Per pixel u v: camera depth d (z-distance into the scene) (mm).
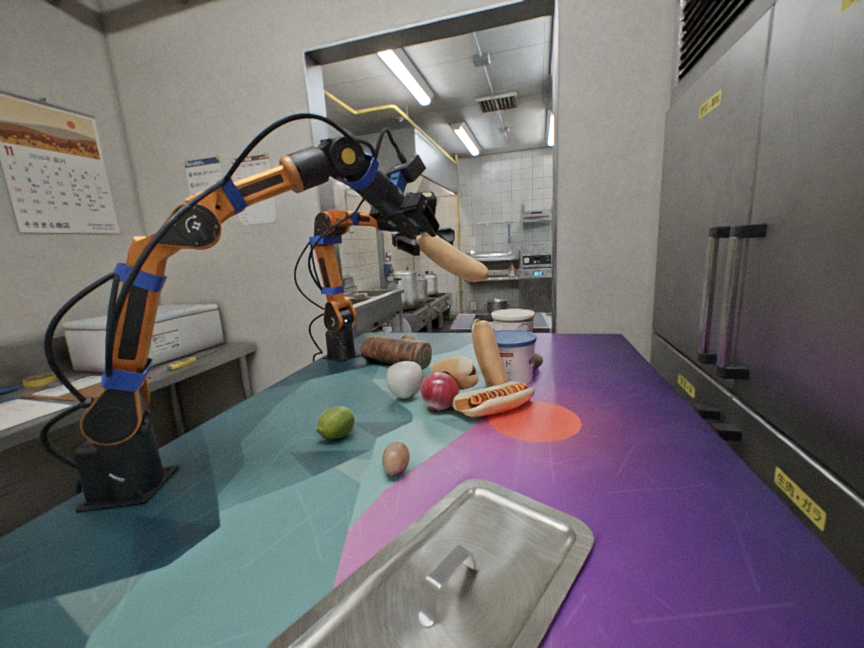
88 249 1724
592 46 1266
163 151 1832
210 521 480
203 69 1682
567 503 474
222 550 431
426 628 328
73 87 1668
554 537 419
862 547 477
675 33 1165
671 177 1164
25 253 1512
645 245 1345
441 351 1182
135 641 333
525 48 2537
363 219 1032
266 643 325
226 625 343
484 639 316
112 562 423
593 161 1335
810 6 569
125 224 1879
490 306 5640
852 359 493
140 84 1789
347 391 894
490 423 695
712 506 454
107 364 461
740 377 739
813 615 321
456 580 373
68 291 1651
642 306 1389
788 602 334
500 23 1415
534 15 1377
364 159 623
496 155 5508
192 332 1752
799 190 593
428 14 1384
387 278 4216
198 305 1852
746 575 362
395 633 325
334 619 340
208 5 1613
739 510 445
